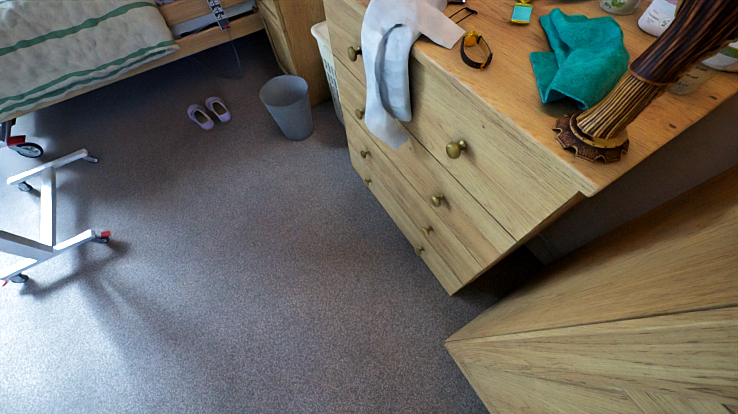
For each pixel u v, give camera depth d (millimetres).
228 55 1990
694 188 553
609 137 312
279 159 1468
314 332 1032
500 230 526
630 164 318
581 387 341
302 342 1017
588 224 855
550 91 349
